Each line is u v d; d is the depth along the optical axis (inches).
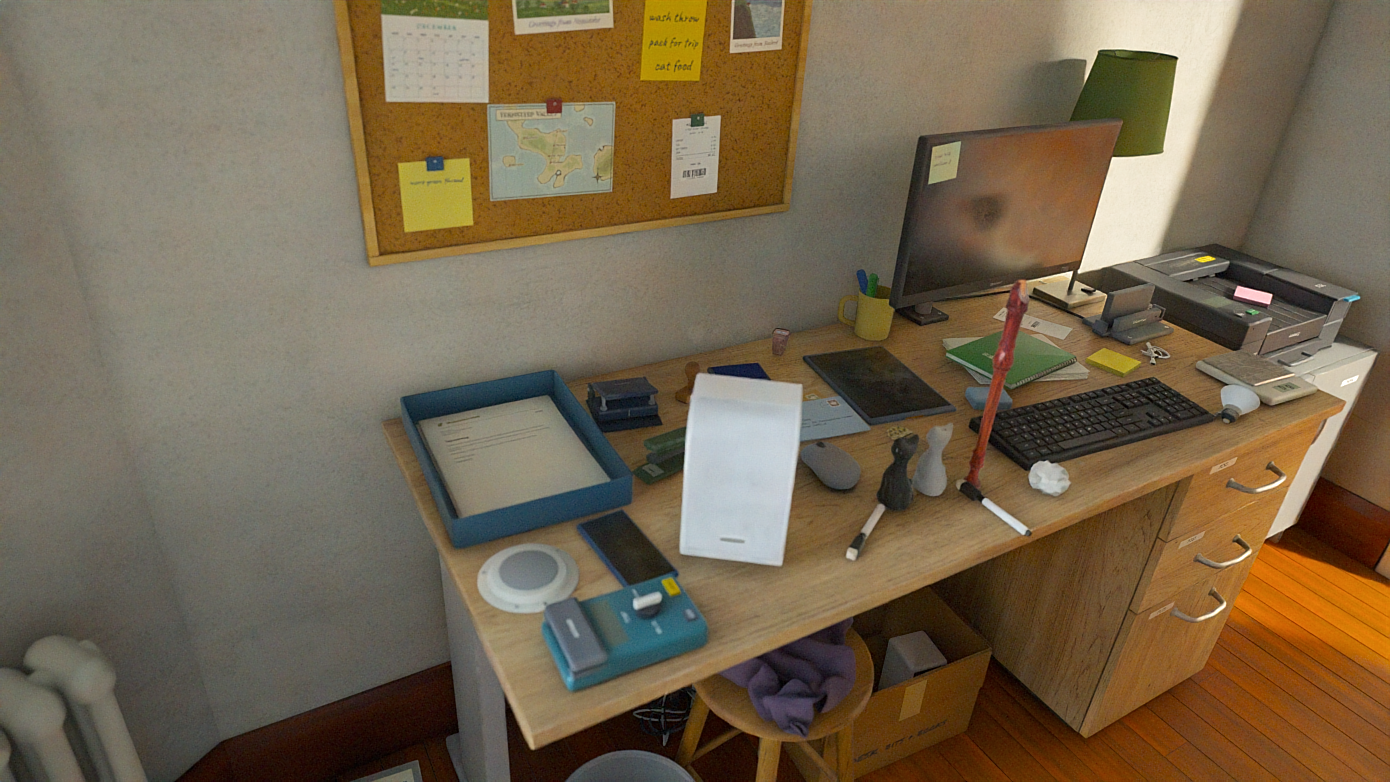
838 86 61.00
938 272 61.33
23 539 43.86
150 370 46.56
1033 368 63.31
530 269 55.29
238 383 49.23
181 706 55.65
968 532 47.72
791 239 65.14
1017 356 64.87
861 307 67.15
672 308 62.40
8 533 43.12
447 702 67.58
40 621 45.77
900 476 48.21
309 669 60.56
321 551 56.82
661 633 37.94
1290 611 87.38
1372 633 85.32
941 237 59.85
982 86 67.97
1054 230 65.88
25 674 41.87
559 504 45.57
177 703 55.30
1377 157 86.64
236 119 43.33
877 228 69.14
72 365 43.82
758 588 42.83
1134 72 66.26
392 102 46.14
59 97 39.41
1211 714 75.29
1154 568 62.01
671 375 61.19
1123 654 66.35
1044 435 55.63
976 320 72.65
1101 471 53.82
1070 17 69.44
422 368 54.58
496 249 52.69
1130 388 62.05
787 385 42.12
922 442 55.50
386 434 52.88
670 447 49.89
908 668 69.58
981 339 67.08
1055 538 69.18
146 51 40.26
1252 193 95.71
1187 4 75.93
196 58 41.36
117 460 47.34
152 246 43.97
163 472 49.35
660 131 54.93
